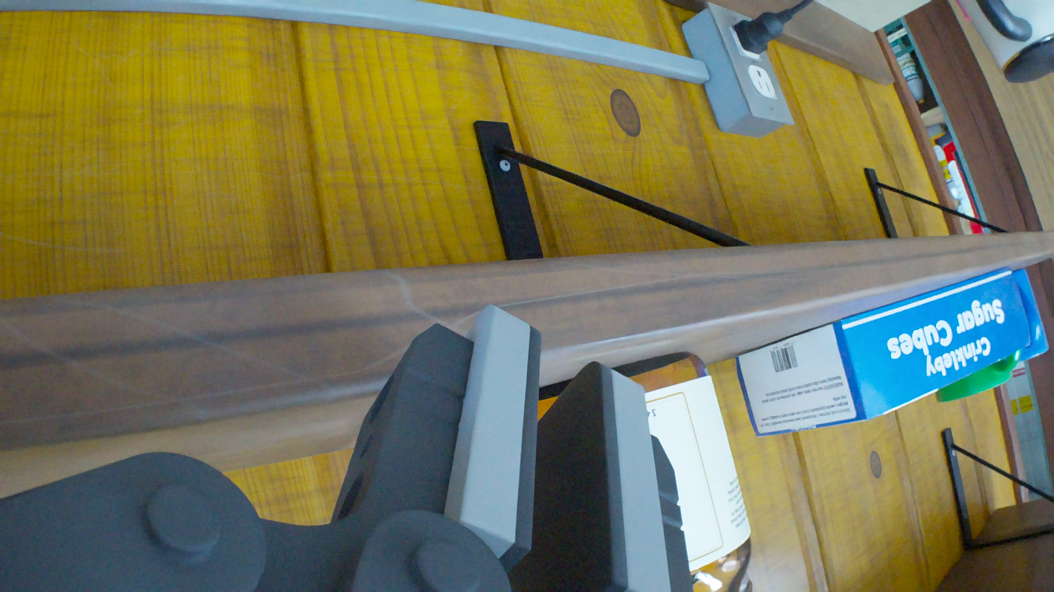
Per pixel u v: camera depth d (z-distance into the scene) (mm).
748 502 484
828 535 536
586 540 69
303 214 343
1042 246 471
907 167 915
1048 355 1585
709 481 189
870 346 348
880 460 624
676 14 628
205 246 304
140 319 85
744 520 198
